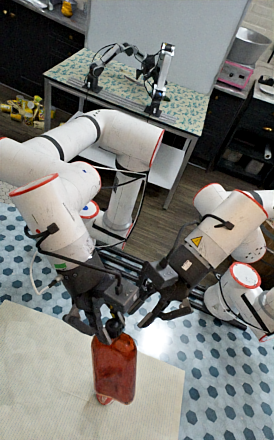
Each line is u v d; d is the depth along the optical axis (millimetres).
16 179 548
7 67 3579
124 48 2272
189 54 2827
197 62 2850
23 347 999
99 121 846
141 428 931
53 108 3530
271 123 3159
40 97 3687
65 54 3284
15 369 953
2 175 552
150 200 2964
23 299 1108
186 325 1198
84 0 3443
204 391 1048
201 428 974
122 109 2373
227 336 1214
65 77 2440
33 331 1039
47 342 1025
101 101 2386
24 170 539
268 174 3510
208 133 3312
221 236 542
